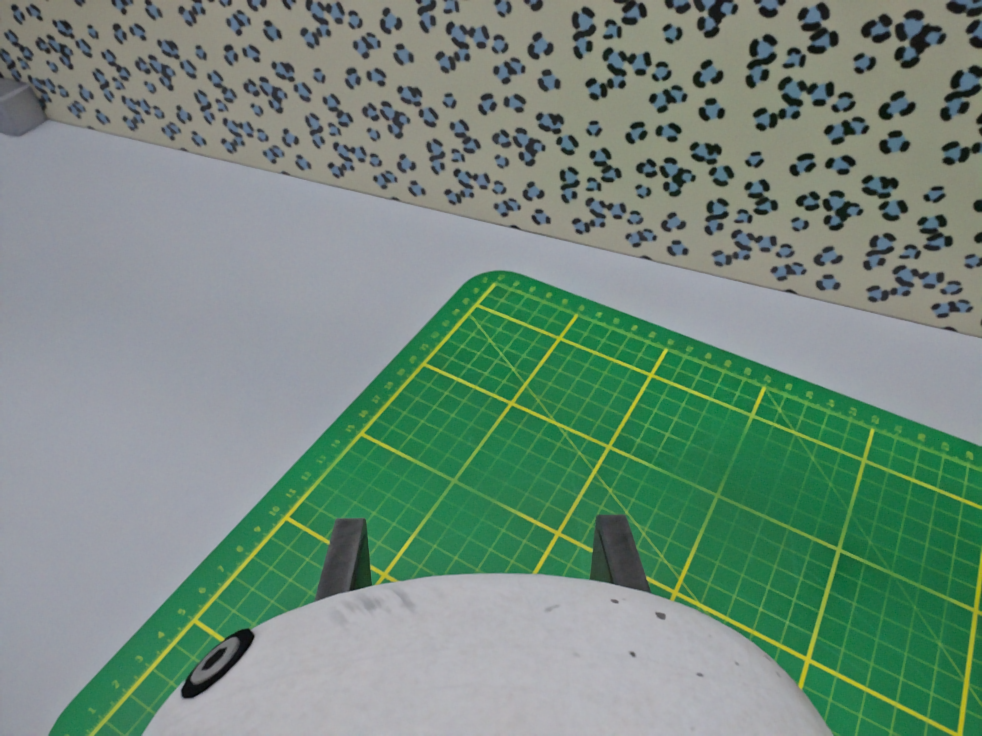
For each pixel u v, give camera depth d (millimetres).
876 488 293
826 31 285
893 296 359
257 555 271
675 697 56
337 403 326
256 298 374
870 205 329
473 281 381
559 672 56
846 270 358
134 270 389
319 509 285
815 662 245
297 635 63
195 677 65
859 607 258
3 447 308
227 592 261
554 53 333
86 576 268
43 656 248
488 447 306
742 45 300
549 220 404
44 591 264
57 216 423
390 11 348
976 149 296
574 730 51
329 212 427
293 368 340
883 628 253
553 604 64
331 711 54
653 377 334
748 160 335
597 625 62
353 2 352
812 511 285
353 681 56
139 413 321
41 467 301
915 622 255
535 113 359
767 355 348
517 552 273
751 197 348
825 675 242
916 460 303
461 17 337
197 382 334
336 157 429
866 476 297
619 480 295
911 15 270
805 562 270
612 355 344
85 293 376
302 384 334
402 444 307
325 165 437
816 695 238
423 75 367
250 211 427
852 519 283
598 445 307
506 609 62
